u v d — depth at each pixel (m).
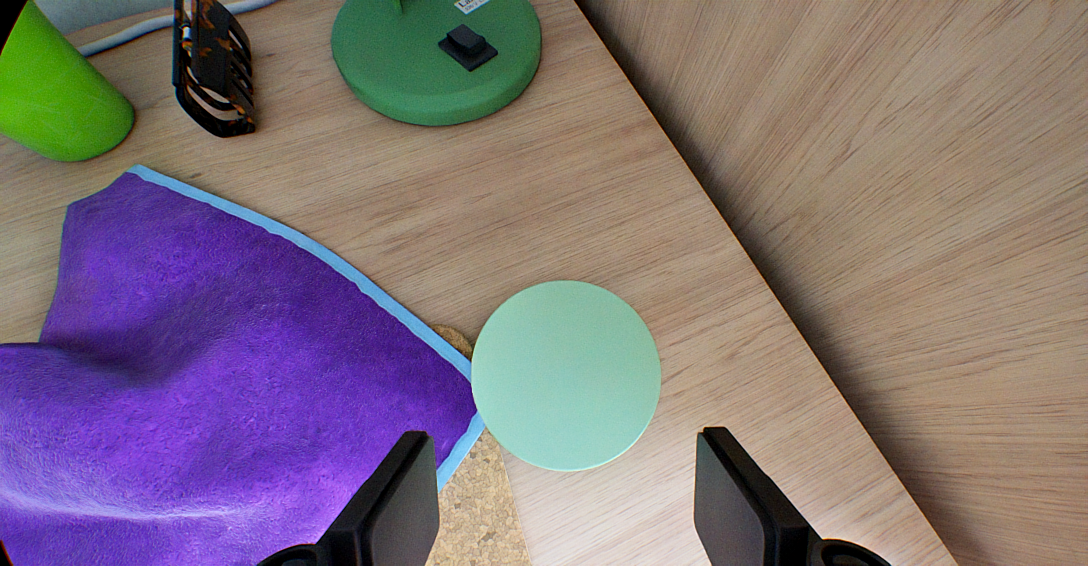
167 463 0.177
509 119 0.288
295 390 0.209
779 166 0.234
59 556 0.177
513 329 0.174
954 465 0.207
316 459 0.192
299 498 0.184
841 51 0.178
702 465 0.106
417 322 0.228
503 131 0.284
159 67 0.289
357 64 0.270
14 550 0.175
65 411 0.171
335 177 0.265
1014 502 0.187
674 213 0.267
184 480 0.175
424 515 0.102
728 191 0.283
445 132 0.281
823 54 0.186
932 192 0.167
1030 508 0.181
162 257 0.228
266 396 0.202
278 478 0.182
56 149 0.245
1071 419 0.155
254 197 0.257
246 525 0.183
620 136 0.287
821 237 0.226
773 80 0.215
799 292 0.258
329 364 0.215
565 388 0.167
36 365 0.180
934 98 0.155
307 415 0.204
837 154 0.198
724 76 0.245
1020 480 0.180
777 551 0.073
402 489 0.089
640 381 0.169
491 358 0.170
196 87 0.258
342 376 0.213
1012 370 0.167
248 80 0.272
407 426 0.208
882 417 0.236
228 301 0.223
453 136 0.280
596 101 0.297
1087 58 0.116
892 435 0.234
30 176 0.255
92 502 0.171
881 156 0.180
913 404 0.214
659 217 0.265
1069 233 0.136
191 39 0.238
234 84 0.256
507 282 0.245
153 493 0.172
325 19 0.313
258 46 0.301
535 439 0.159
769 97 0.221
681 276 0.252
